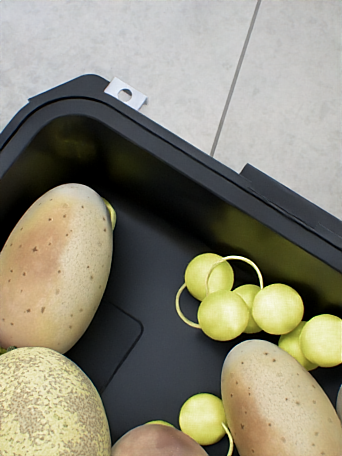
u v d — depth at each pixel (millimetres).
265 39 584
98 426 404
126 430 505
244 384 455
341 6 590
